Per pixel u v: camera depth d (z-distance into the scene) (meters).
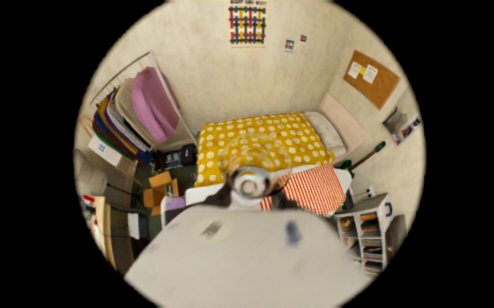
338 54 0.716
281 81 1.125
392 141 0.494
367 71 0.509
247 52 0.765
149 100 0.487
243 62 0.857
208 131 1.199
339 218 1.093
